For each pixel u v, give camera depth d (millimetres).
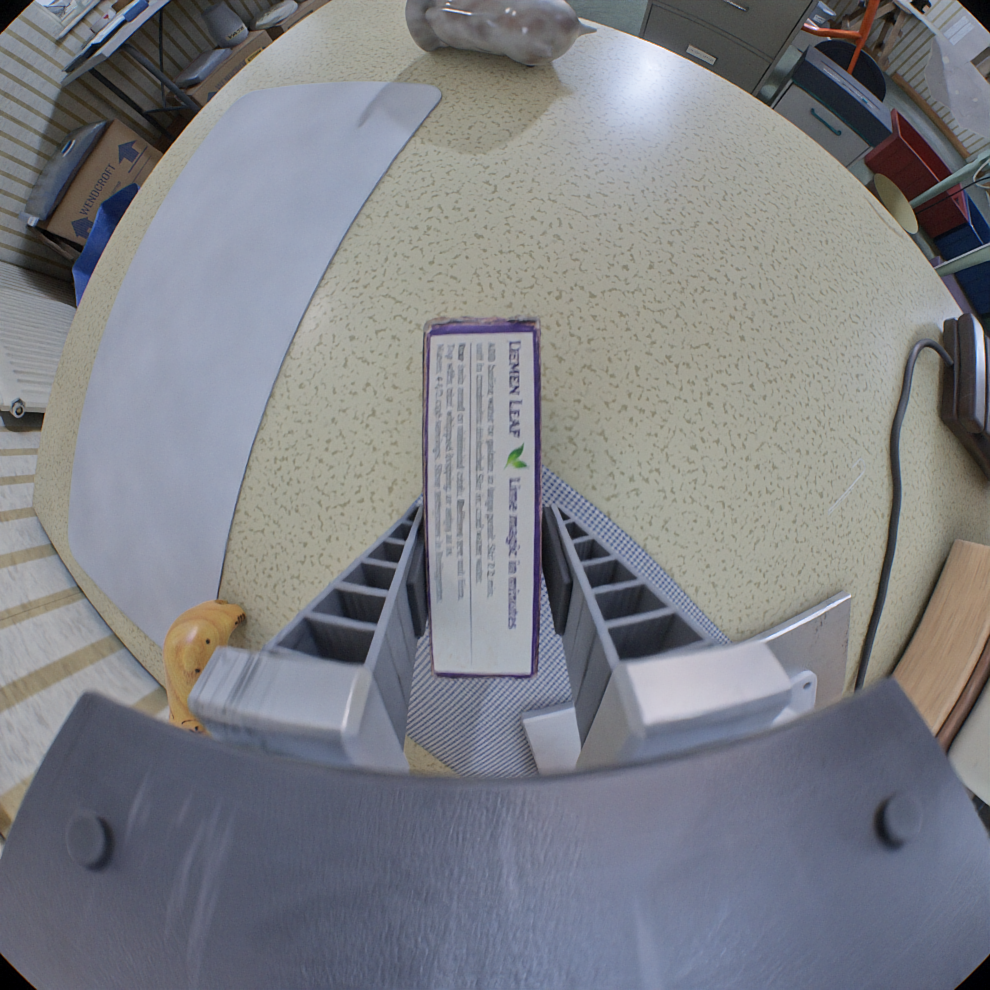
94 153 391
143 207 149
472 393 81
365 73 135
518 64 131
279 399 156
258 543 163
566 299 146
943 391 128
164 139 769
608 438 151
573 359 148
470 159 141
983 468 124
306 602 164
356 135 139
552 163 139
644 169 136
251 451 159
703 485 150
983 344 95
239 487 160
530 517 81
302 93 136
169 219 148
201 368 155
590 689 58
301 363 154
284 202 145
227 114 138
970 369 102
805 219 132
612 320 146
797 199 131
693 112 129
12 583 131
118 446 163
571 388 149
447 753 168
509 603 82
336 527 160
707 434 148
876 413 140
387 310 150
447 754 168
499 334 80
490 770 167
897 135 434
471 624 83
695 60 529
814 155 124
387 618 58
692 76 124
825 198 128
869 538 146
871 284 132
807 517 148
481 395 81
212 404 157
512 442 81
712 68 526
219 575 165
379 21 127
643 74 127
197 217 147
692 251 140
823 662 145
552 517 96
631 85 129
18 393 219
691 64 122
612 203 140
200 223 148
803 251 135
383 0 122
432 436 82
